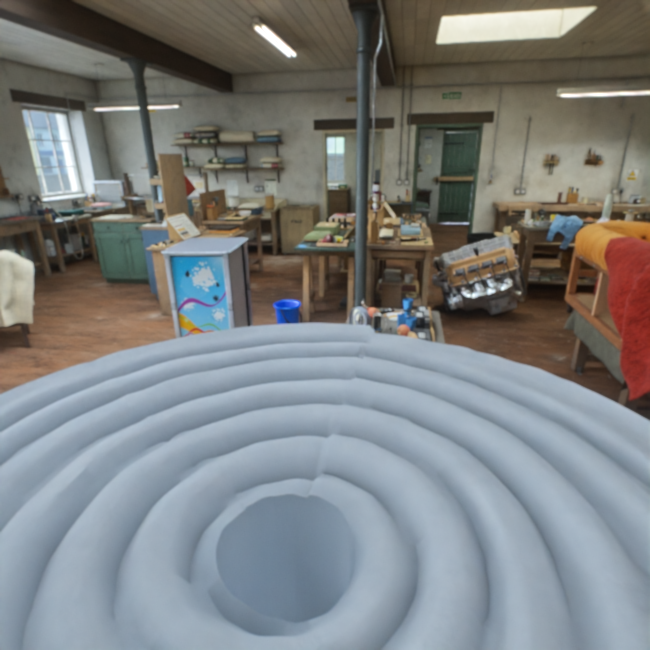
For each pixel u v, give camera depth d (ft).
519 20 18.078
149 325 15.267
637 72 21.699
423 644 0.704
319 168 25.919
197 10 14.190
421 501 1.006
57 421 1.264
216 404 1.369
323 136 25.257
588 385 10.919
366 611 0.782
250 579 1.116
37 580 0.837
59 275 22.075
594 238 9.789
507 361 1.509
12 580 0.799
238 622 0.813
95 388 1.399
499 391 1.400
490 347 13.150
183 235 16.588
